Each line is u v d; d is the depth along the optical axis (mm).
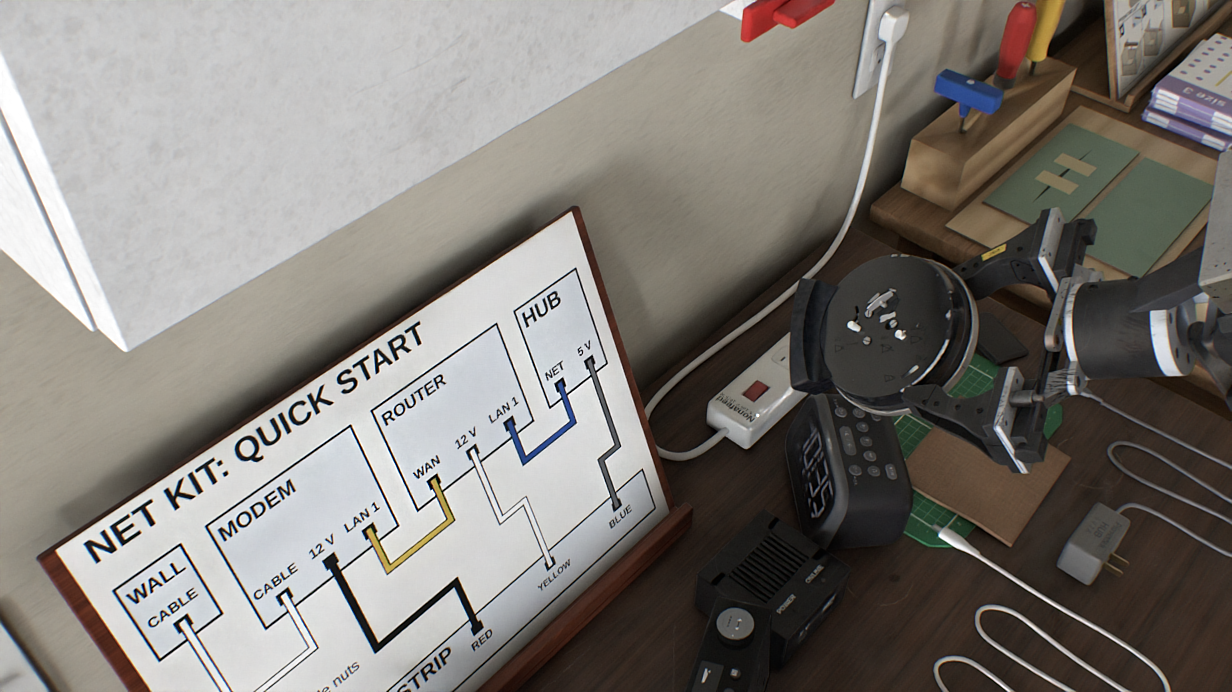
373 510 785
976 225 1306
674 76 931
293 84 365
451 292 798
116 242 344
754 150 1098
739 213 1139
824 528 949
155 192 346
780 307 1211
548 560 912
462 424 826
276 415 720
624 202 967
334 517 764
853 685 900
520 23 432
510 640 899
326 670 782
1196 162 1397
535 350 862
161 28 321
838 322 744
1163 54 1555
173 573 692
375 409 771
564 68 465
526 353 856
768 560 924
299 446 736
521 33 435
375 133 403
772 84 1061
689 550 989
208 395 711
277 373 749
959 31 1338
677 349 1184
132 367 655
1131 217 1312
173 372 680
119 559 667
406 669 831
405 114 410
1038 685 901
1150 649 925
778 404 1069
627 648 921
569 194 900
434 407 805
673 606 950
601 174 920
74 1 298
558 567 921
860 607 950
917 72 1303
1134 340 610
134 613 679
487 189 820
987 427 621
